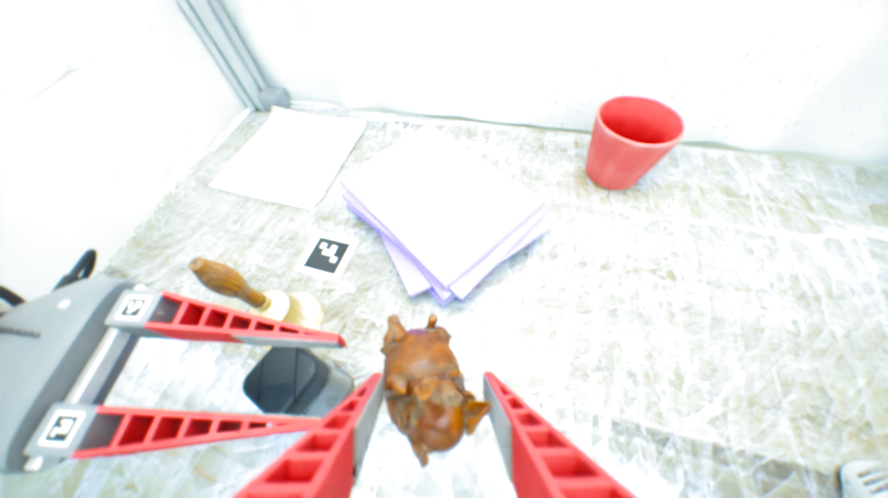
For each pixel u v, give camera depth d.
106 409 0.137
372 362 0.345
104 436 0.140
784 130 0.437
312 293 0.396
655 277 0.374
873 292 0.344
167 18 0.471
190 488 0.293
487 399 0.144
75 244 0.410
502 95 0.506
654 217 0.420
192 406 0.333
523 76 0.473
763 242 0.388
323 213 0.467
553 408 0.308
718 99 0.430
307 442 0.092
